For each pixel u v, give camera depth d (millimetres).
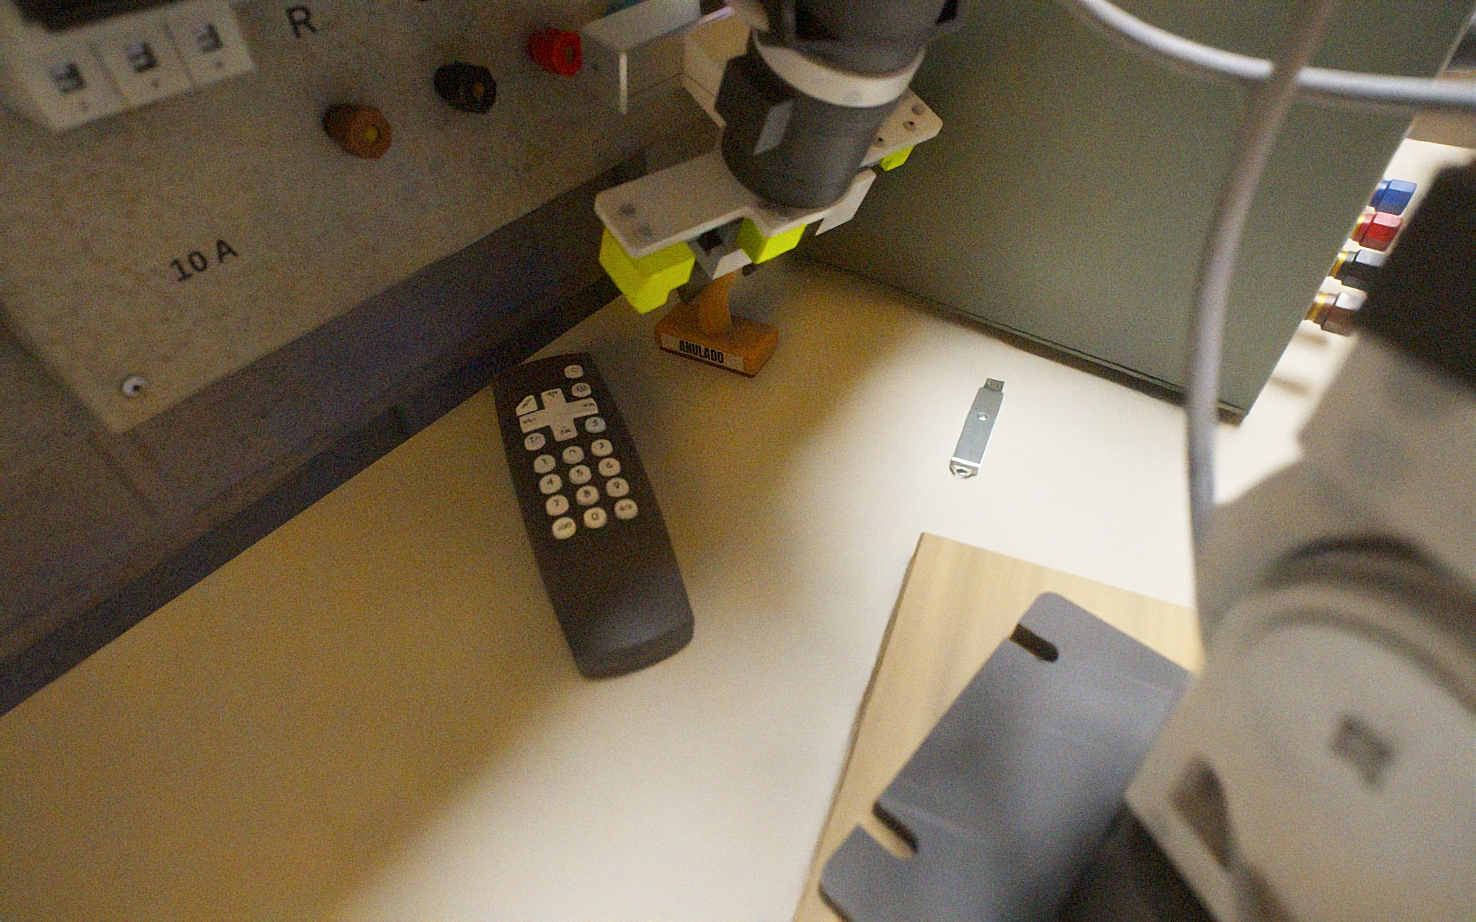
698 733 260
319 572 321
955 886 201
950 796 218
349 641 295
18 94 192
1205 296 160
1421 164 523
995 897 199
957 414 368
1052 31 309
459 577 315
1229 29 272
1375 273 88
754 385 393
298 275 296
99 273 245
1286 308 309
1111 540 308
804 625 288
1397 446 93
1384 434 94
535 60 339
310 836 243
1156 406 364
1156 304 342
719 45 291
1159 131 304
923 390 382
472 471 360
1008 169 352
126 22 178
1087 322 368
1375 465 96
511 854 235
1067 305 370
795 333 424
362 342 414
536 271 493
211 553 393
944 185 377
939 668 257
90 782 260
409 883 231
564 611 276
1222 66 169
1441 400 87
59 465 323
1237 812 131
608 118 390
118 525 352
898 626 269
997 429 359
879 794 228
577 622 272
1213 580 136
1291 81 146
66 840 247
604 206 270
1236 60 167
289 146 275
